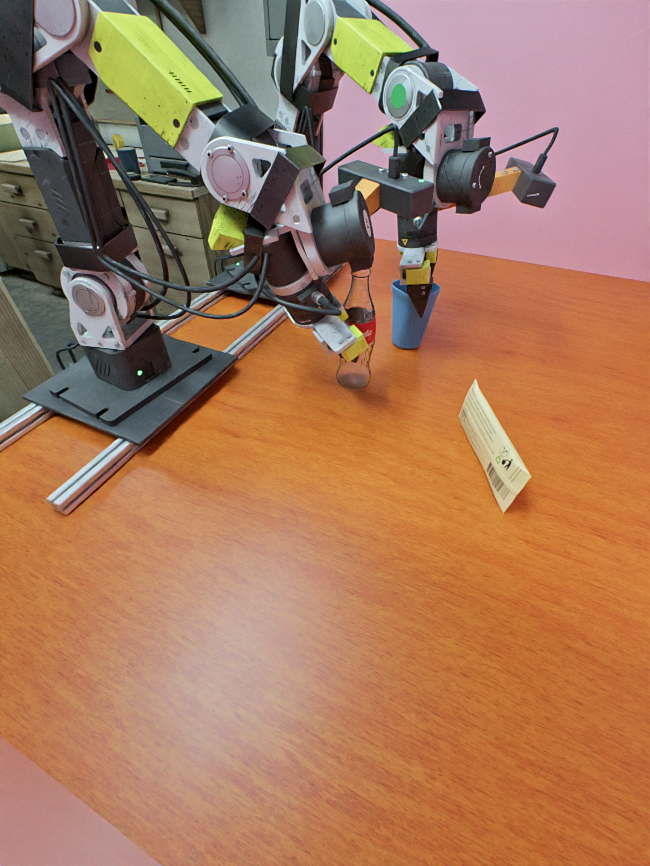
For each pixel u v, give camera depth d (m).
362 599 0.359
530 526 0.415
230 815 0.258
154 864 0.235
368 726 0.292
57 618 0.345
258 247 0.365
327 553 0.392
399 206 0.396
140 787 0.267
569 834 0.252
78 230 0.392
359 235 0.351
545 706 0.302
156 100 0.306
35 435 0.507
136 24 0.301
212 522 0.416
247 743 0.284
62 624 0.342
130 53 0.289
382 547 0.397
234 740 0.285
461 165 0.441
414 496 0.442
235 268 0.807
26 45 0.290
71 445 0.495
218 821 0.255
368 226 0.373
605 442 0.505
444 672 0.317
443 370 0.616
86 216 0.370
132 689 0.308
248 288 0.740
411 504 0.434
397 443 0.502
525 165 0.498
